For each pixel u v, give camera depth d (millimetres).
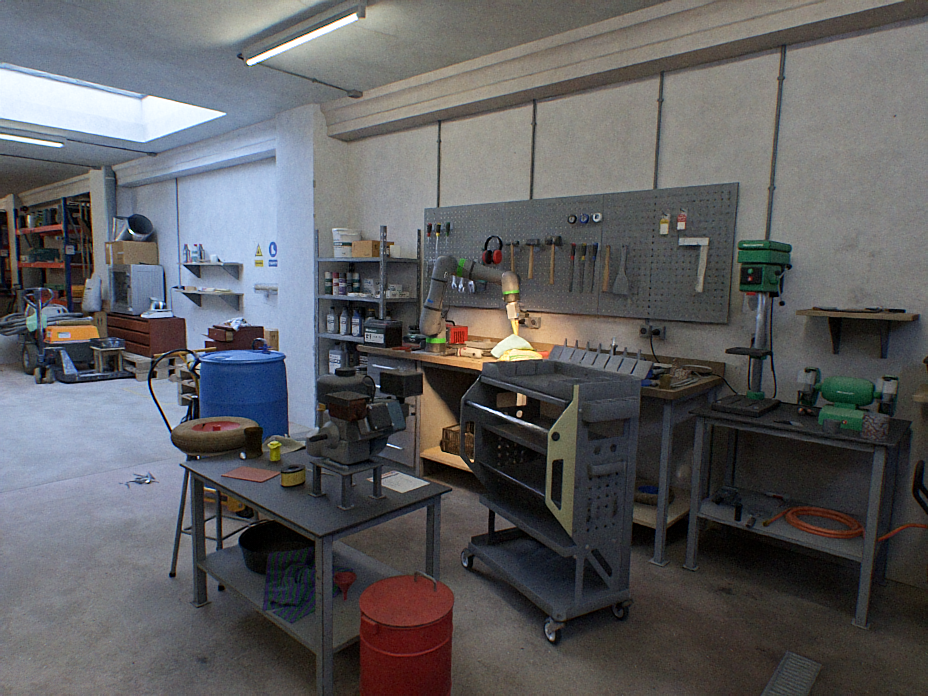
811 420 2754
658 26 3232
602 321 3861
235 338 5576
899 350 2831
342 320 5156
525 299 4197
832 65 2923
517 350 3629
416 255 4959
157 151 7400
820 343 3047
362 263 5433
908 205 2767
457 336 4375
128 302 8038
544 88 3822
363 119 4940
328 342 5510
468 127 4484
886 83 2787
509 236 4248
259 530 2653
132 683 2057
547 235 4036
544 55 3712
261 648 2266
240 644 2288
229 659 2197
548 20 3400
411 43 3783
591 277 3838
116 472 4196
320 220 5315
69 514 3459
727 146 3273
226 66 4287
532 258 4068
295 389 5659
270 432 3617
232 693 2020
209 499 3554
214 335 5649
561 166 3977
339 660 2207
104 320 8775
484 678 2127
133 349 8065
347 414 1906
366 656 1811
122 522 3367
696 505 2930
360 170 5353
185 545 3103
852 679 2169
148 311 8108
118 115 6669
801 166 3044
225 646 2273
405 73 4343
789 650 2333
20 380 7527
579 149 3878
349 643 2004
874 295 2880
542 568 2690
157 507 3593
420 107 4496
